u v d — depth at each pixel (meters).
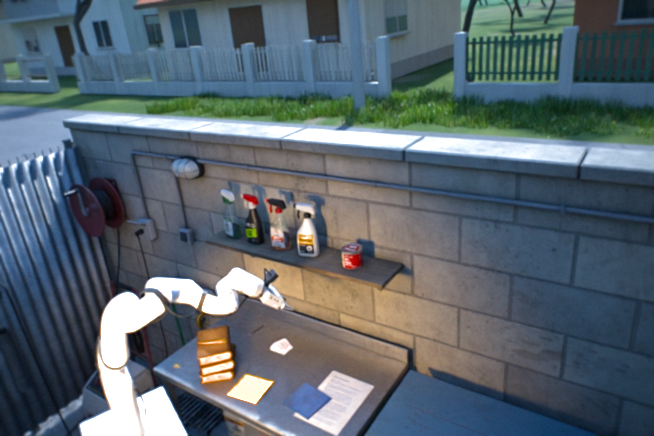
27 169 2.906
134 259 3.323
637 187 1.484
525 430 1.770
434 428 1.815
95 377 3.108
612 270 1.611
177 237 2.942
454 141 1.885
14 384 3.018
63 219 3.139
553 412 1.932
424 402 1.935
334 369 2.219
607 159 1.543
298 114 11.634
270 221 2.438
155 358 3.680
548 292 1.762
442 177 1.831
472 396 1.942
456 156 1.742
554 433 1.748
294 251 2.265
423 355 2.198
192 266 2.969
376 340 2.271
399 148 1.865
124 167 2.986
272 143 2.208
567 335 1.785
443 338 2.102
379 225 2.076
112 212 3.070
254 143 2.270
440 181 1.841
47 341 3.165
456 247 1.908
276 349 2.385
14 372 2.940
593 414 1.839
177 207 2.831
